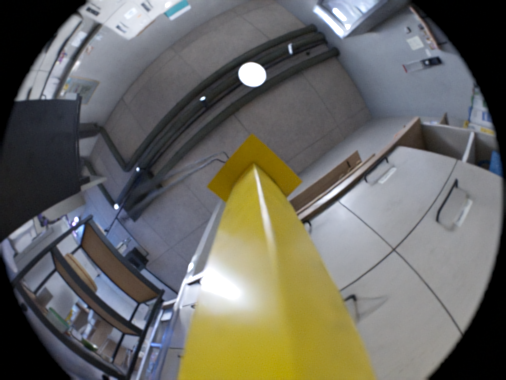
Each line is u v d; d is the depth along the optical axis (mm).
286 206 260
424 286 129
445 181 196
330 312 72
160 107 2240
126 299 4711
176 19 1146
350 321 77
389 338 114
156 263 3554
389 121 1694
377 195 428
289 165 2673
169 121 2242
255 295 72
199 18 1394
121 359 868
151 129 2380
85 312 1497
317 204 626
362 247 342
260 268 87
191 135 2467
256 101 2279
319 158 2597
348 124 2365
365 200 459
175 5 711
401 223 284
